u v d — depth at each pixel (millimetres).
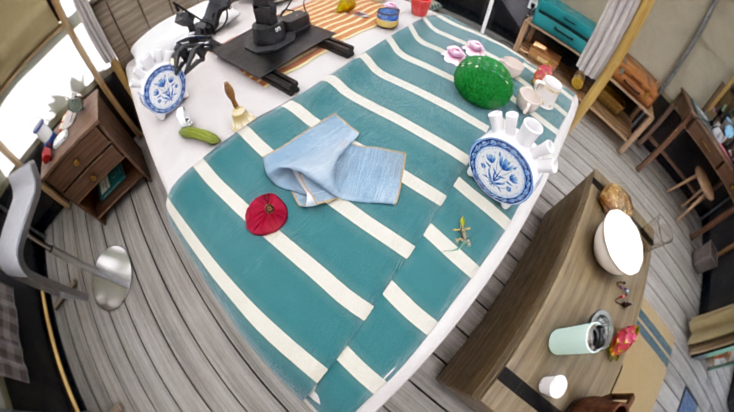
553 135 768
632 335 443
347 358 457
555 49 1863
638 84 1120
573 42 1359
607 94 1485
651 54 1115
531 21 1520
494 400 481
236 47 913
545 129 780
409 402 826
